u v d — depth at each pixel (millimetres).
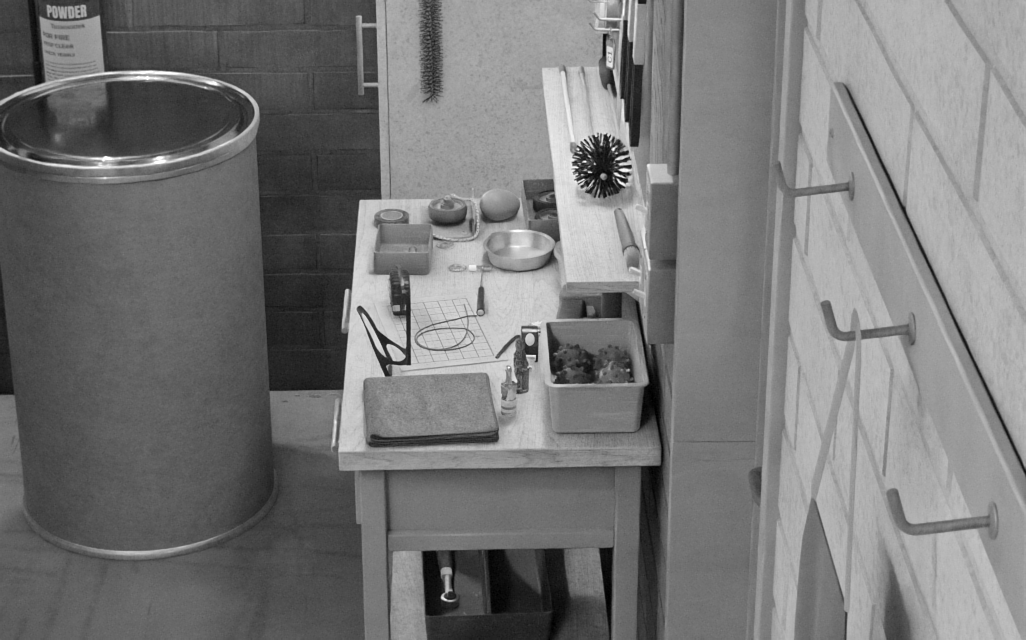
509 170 4781
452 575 4474
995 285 1345
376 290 4036
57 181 4581
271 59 5279
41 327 4759
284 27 5250
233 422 4923
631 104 3364
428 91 4648
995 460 1297
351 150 5385
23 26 5226
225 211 4724
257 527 5061
